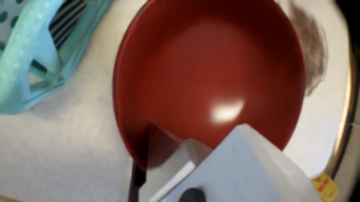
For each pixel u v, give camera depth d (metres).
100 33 0.117
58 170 0.133
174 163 0.051
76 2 0.079
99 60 0.122
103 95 0.130
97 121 0.133
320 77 0.200
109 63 0.125
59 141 0.128
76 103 0.125
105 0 0.102
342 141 2.006
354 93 1.846
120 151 0.144
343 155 2.036
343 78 0.235
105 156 0.142
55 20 0.068
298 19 0.161
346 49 0.224
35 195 0.132
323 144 0.254
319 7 0.171
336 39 0.201
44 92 0.070
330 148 0.276
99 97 0.129
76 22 0.101
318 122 0.224
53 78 0.077
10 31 0.055
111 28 0.118
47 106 0.119
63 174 0.135
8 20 0.052
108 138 0.139
